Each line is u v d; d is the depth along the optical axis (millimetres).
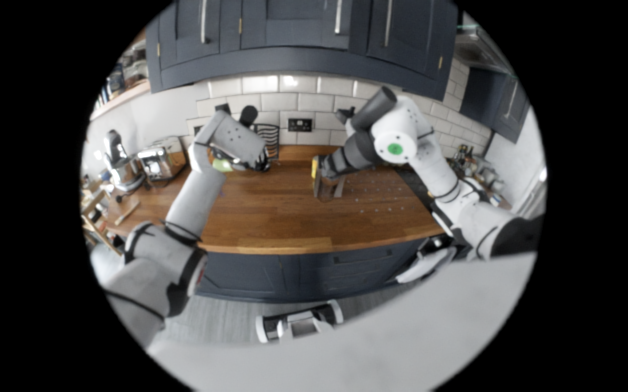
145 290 92
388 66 429
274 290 866
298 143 931
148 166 628
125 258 107
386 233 567
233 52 358
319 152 973
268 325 752
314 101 783
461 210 245
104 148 618
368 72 445
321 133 905
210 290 881
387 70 439
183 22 238
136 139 696
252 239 511
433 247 737
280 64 411
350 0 257
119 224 417
